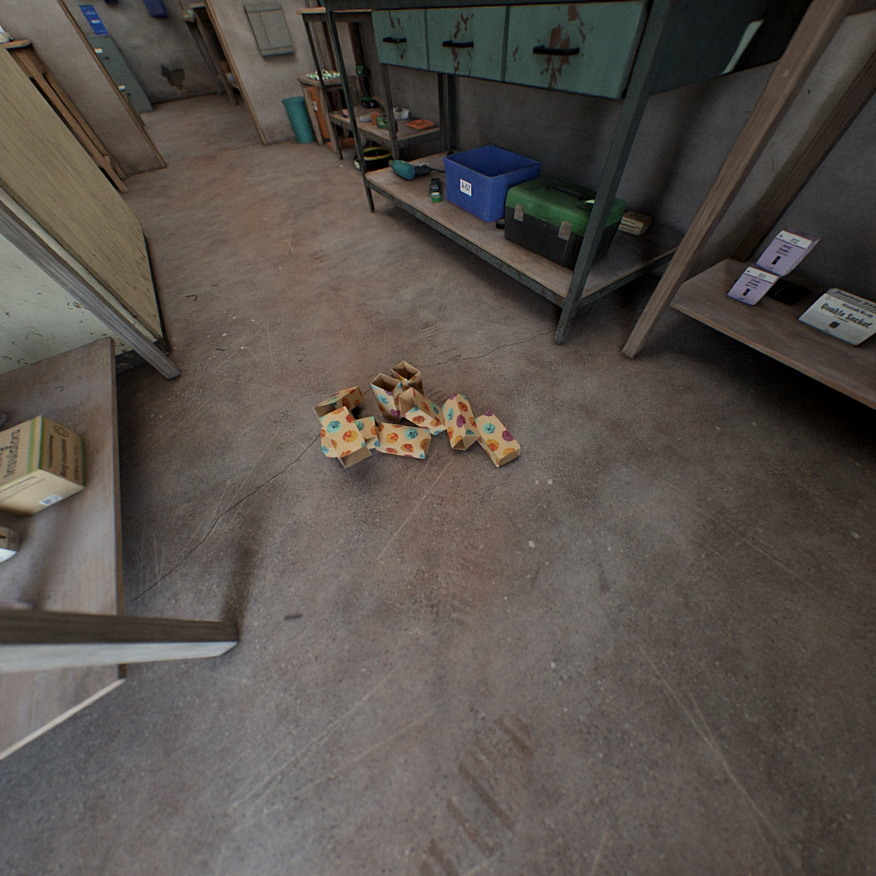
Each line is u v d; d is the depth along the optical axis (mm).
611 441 952
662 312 1001
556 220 1084
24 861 536
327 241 1845
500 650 669
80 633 419
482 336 1271
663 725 589
